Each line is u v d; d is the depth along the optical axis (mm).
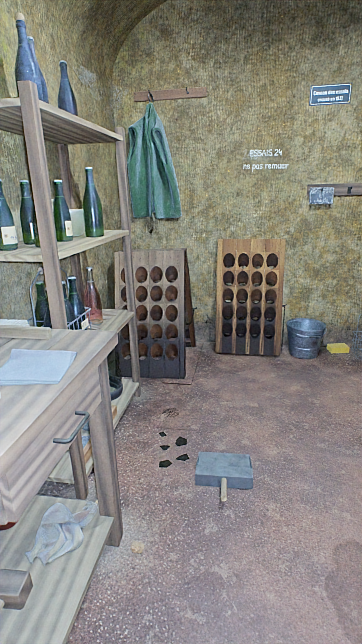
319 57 2417
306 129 2560
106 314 2102
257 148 2650
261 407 2199
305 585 1203
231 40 2463
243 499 1545
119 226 2937
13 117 1259
